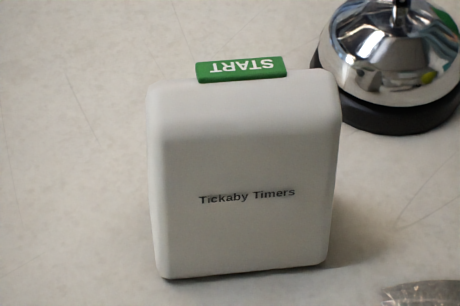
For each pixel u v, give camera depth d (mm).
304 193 403
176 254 415
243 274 433
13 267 431
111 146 483
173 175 386
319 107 381
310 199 406
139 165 475
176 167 384
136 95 508
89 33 541
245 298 424
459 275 437
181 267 420
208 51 534
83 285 426
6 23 544
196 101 377
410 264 440
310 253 427
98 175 470
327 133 384
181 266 420
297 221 413
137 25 547
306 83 384
